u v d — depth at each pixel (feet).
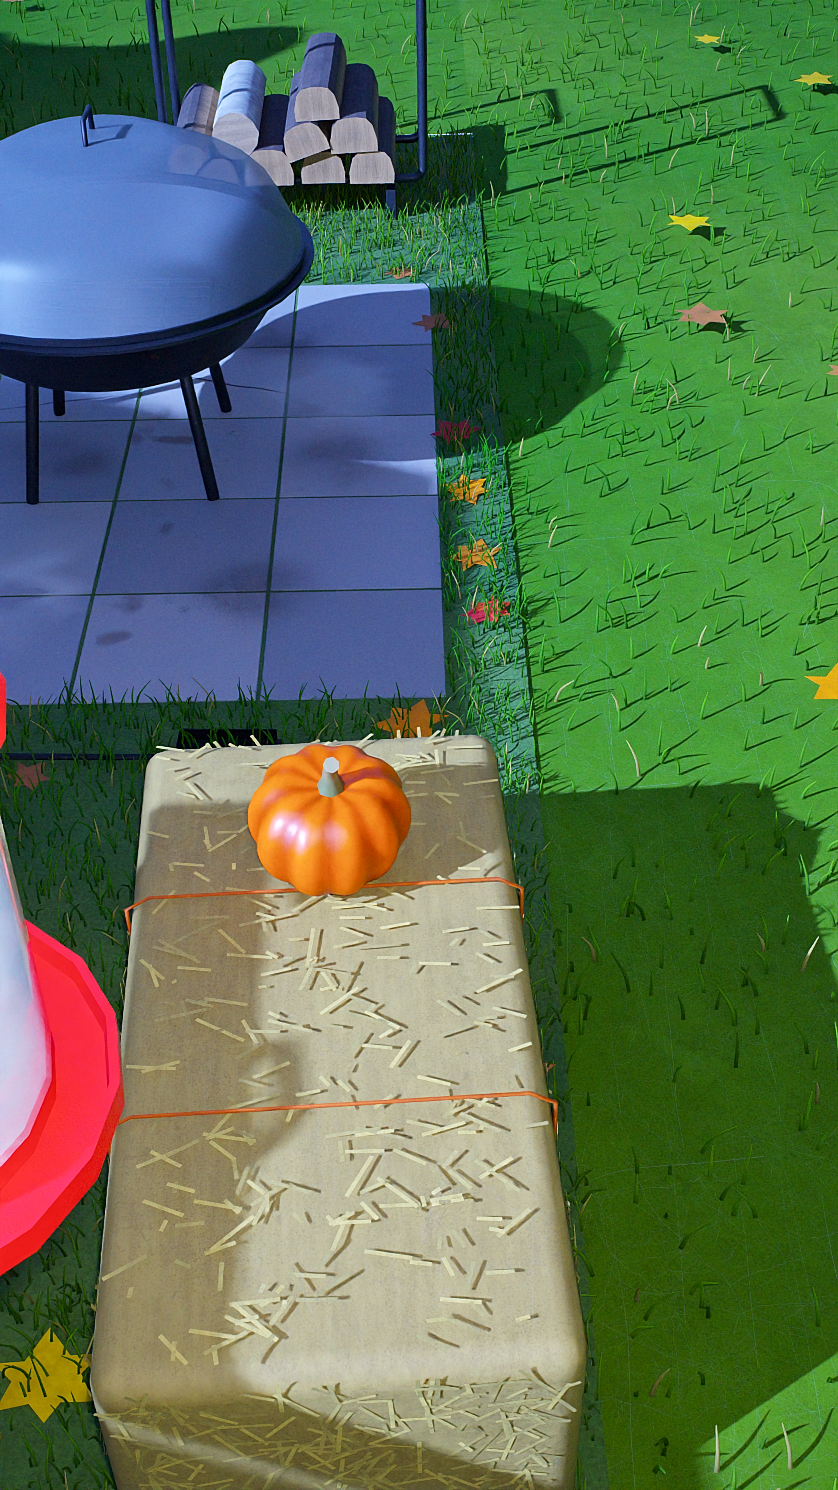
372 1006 5.705
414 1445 4.958
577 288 12.275
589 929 7.339
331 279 12.702
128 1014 5.765
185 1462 4.936
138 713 8.736
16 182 9.145
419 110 13.070
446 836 6.378
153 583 9.630
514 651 8.981
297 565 9.749
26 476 10.213
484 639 9.188
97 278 8.892
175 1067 5.520
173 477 10.521
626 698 8.721
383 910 6.053
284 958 5.882
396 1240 5.033
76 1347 5.921
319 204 13.797
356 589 9.570
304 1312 4.854
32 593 9.570
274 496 10.337
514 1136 5.316
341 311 12.270
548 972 7.322
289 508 10.223
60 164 9.186
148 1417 4.751
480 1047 5.593
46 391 11.400
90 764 8.429
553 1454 5.049
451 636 9.213
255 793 6.045
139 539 9.983
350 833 5.867
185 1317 4.847
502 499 10.079
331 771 5.861
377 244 13.178
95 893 7.649
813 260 12.726
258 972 5.862
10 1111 2.076
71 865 7.832
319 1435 4.884
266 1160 5.259
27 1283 6.187
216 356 9.623
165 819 6.473
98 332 8.963
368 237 13.026
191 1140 5.321
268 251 9.414
